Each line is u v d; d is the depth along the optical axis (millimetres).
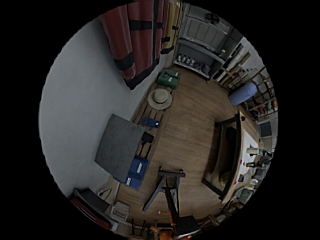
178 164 936
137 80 283
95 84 166
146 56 211
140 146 607
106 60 153
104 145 281
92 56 93
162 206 654
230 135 808
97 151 266
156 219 493
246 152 419
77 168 123
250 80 706
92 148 230
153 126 653
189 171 901
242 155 411
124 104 422
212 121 1194
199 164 938
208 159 965
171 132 1083
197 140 1065
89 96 162
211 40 669
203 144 1047
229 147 857
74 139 128
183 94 1327
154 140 632
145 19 61
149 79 649
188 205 645
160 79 780
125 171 254
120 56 119
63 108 73
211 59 1201
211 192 718
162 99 669
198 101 1308
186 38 877
